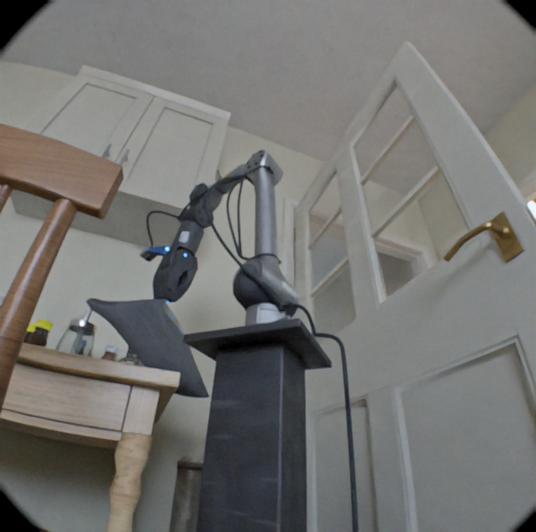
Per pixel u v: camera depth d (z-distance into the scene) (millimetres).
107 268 1252
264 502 300
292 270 1631
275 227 595
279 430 337
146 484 916
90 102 1305
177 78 1859
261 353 399
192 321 1279
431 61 1712
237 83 1889
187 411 1089
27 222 1207
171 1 1492
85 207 294
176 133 1412
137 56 1736
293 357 426
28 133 295
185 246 760
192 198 834
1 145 273
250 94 1948
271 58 1758
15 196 1122
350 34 1627
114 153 1190
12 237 1148
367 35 1625
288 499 316
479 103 1898
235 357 411
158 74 1835
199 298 1347
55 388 489
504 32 1498
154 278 747
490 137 2024
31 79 1650
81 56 1710
